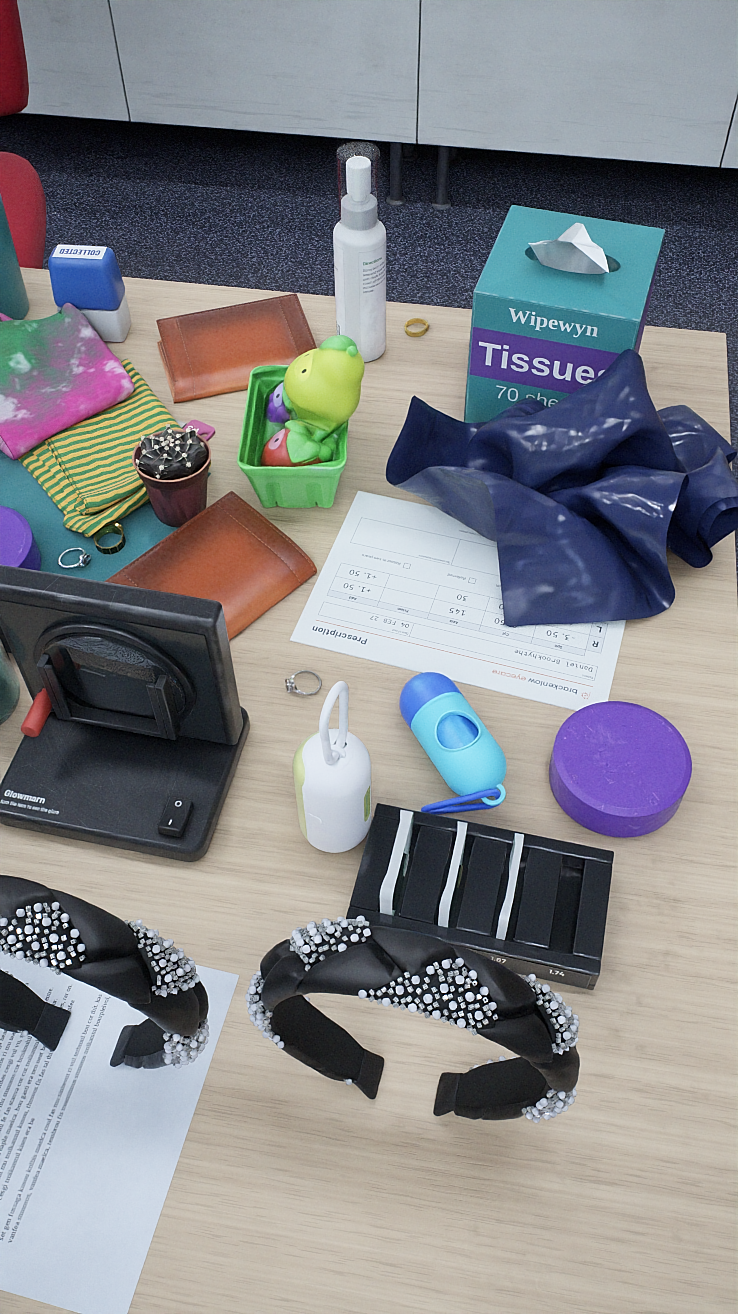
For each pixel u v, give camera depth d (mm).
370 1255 516
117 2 2119
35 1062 570
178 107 2263
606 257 790
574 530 724
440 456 815
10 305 931
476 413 845
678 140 2149
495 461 795
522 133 2189
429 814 632
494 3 2011
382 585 766
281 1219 525
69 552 786
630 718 663
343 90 2180
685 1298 504
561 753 649
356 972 436
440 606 754
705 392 889
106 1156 542
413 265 2263
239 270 2256
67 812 639
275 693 711
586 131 2165
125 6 2123
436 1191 532
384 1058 570
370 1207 528
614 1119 551
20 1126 551
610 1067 567
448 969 435
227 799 664
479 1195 531
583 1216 525
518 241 800
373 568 775
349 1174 537
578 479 769
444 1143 545
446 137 2220
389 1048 574
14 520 766
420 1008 425
